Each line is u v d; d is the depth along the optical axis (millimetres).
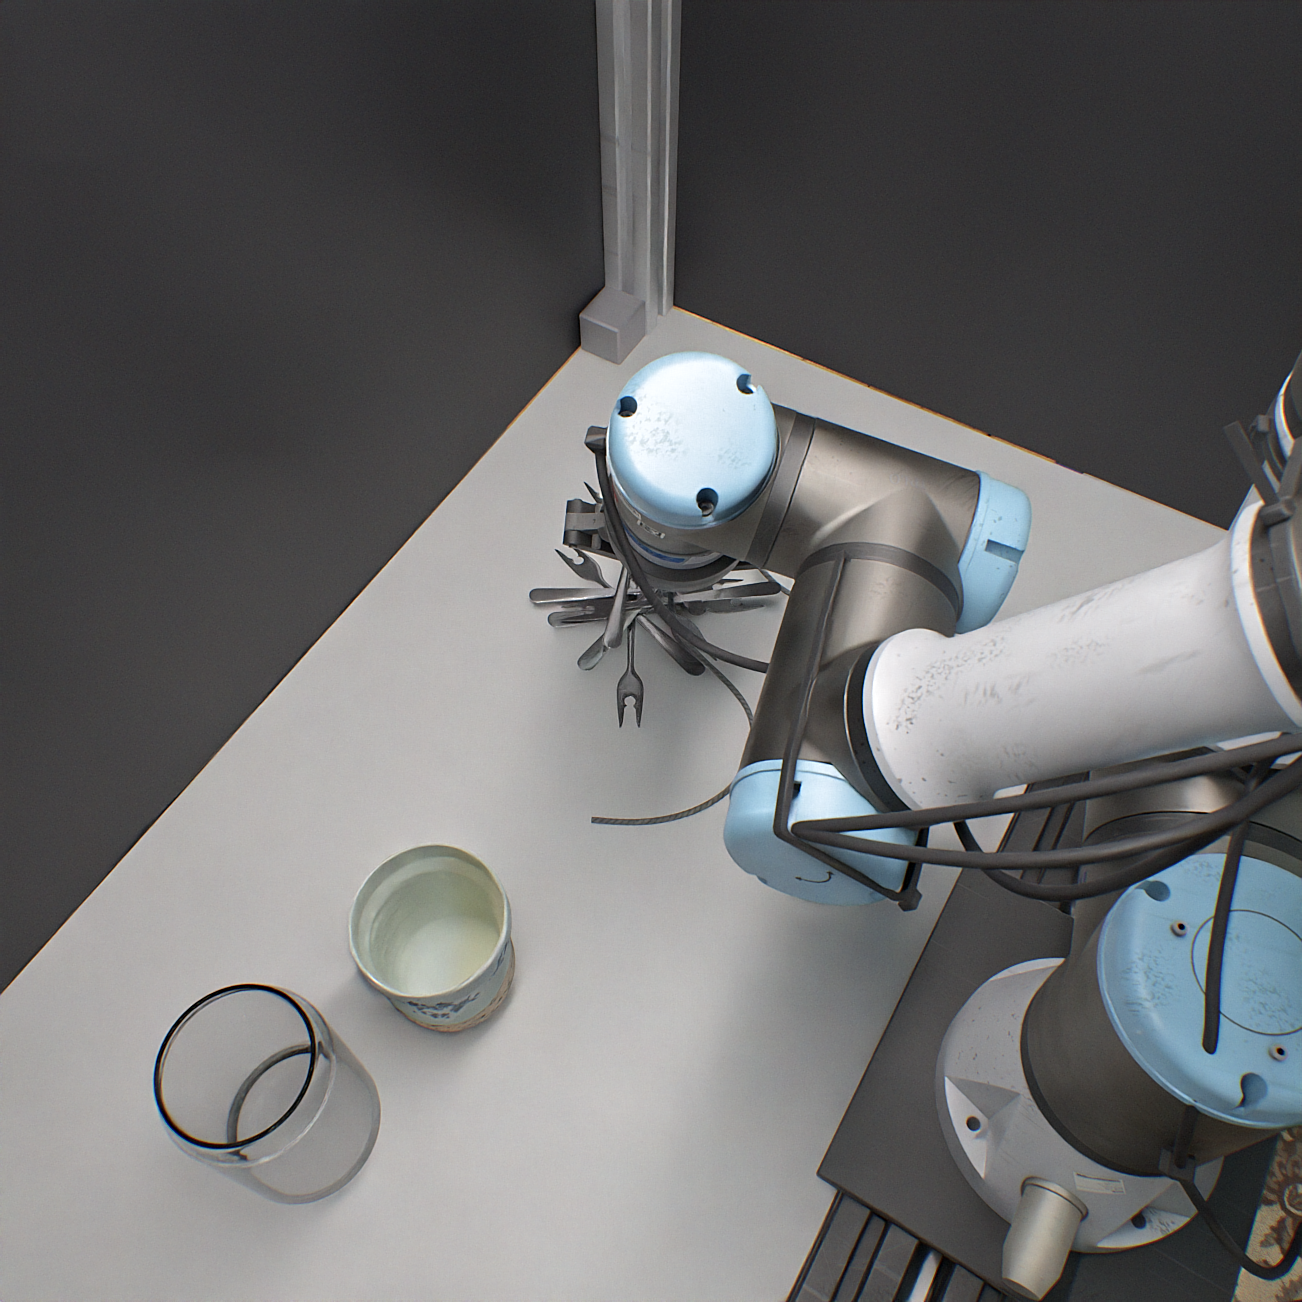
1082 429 813
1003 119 680
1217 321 702
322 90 554
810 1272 530
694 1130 601
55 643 561
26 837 603
